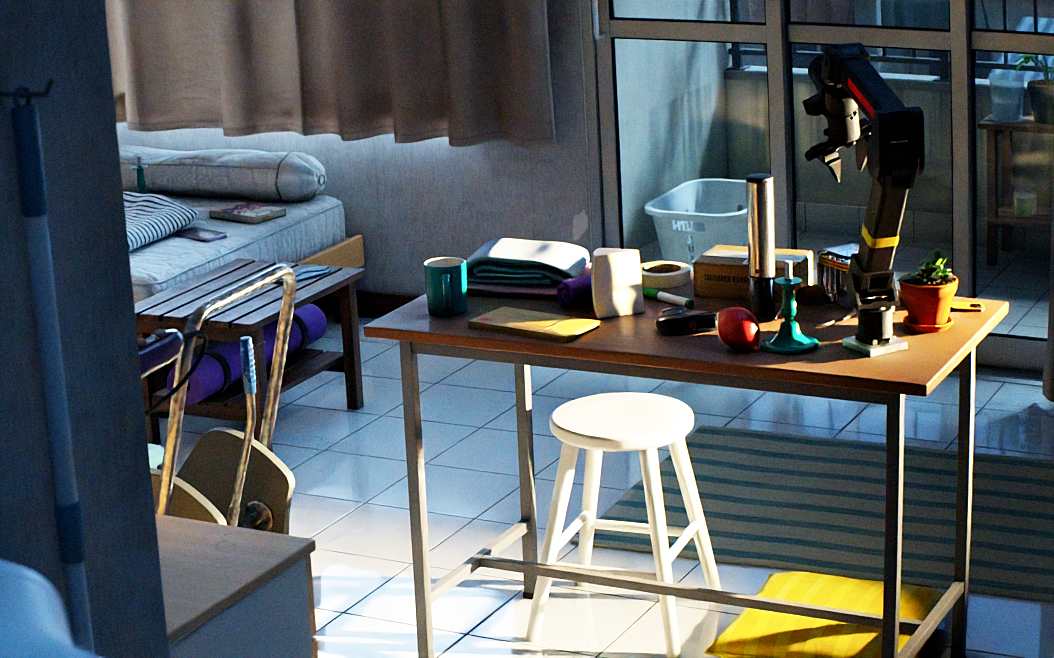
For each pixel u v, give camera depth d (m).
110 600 2.730
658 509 4.420
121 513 2.728
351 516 5.377
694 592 4.311
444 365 6.471
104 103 2.608
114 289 2.666
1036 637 4.359
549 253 4.360
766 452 5.532
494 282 4.369
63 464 2.512
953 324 3.940
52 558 2.625
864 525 5.013
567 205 6.511
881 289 3.805
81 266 2.608
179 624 2.896
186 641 2.912
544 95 6.290
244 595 3.007
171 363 6.197
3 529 2.544
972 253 5.952
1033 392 5.801
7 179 2.480
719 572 4.848
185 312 5.797
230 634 2.997
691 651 4.476
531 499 4.735
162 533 3.214
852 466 5.383
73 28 2.544
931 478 5.255
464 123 6.408
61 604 1.563
